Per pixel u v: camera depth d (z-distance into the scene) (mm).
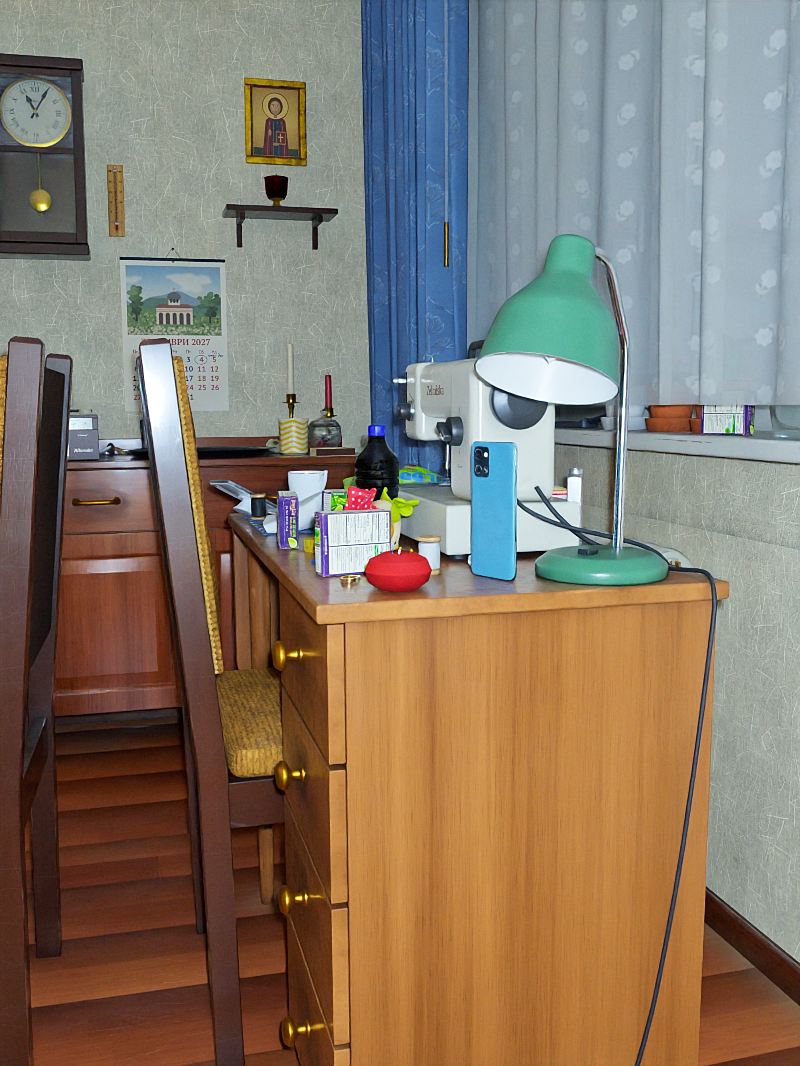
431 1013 1084
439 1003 1085
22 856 1297
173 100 2874
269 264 3000
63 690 2610
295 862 1275
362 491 1277
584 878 1112
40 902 1703
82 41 2793
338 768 1030
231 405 3021
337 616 993
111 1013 1557
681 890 1148
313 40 2954
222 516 2654
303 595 1059
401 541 1449
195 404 2989
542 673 1069
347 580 1106
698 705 1123
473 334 2573
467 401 1262
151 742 2834
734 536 1715
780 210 1377
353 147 3022
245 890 1960
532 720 1072
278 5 2917
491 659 1052
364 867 1043
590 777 1099
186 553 1314
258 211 2857
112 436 2943
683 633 1107
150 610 2637
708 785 1140
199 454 2653
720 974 1654
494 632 1049
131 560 2614
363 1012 1063
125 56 2827
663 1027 1164
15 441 1229
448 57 2298
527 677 1065
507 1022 1110
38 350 1222
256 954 1728
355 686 1017
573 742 1088
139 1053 1459
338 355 3088
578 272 1024
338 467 2719
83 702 2619
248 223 2970
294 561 1267
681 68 2116
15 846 1288
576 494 1377
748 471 1669
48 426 1415
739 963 1686
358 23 2981
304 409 3079
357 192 3041
